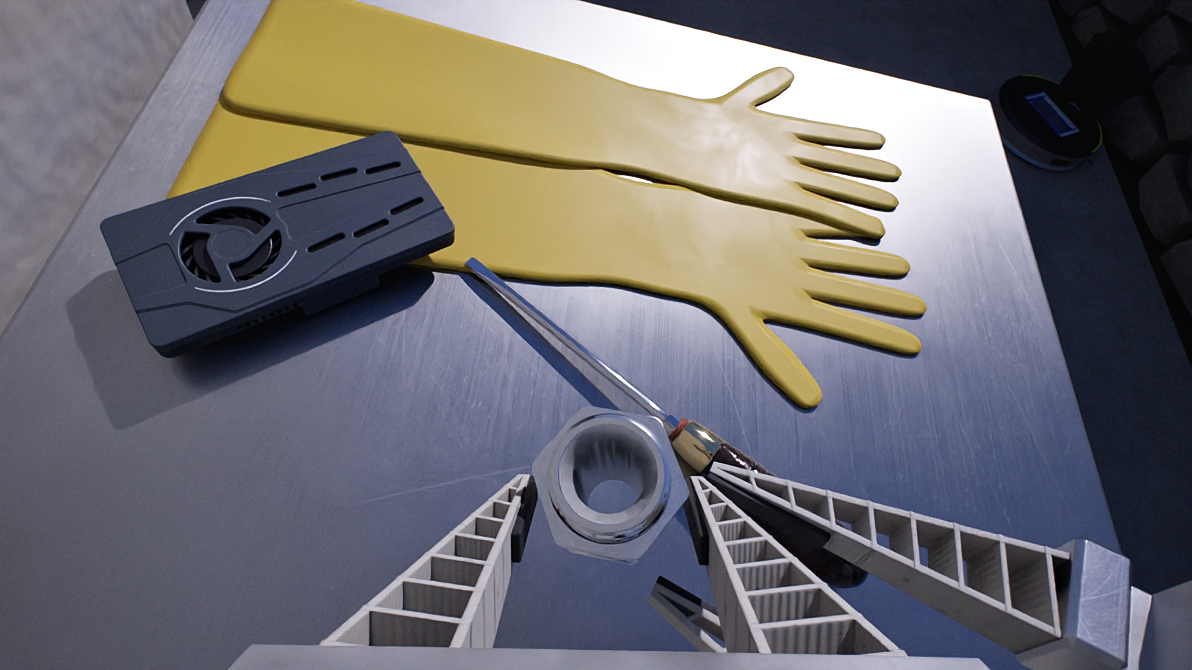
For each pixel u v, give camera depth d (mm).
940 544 160
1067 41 2380
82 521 278
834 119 499
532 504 155
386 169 361
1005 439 392
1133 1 2076
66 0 353
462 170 402
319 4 444
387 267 342
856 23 2102
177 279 307
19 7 324
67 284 324
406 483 311
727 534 134
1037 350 430
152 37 433
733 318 390
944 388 400
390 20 450
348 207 343
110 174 356
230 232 323
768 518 163
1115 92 1858
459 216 386
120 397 304
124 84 413
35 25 335
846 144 486
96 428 296
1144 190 1926
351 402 324
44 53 344
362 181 352
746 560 125
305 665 62
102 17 383
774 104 493
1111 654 135
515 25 477
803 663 63
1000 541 152
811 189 455
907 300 424
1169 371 1656
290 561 286
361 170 355
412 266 367
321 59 420
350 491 304
